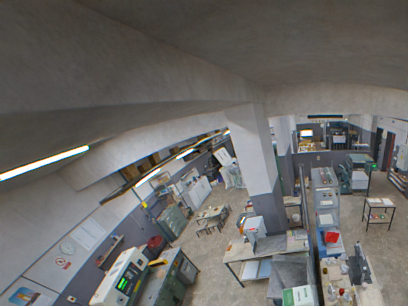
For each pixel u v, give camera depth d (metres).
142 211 3.105
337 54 0.632
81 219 1.488
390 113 2.061
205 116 1.543
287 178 4.504
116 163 1.402
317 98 1.771
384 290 3.441
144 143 1.425
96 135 0.275
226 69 0.625
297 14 0.251
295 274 2.649
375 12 0.240
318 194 3.017
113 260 2.313
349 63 0.804
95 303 1.286
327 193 3.046
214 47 0.343
